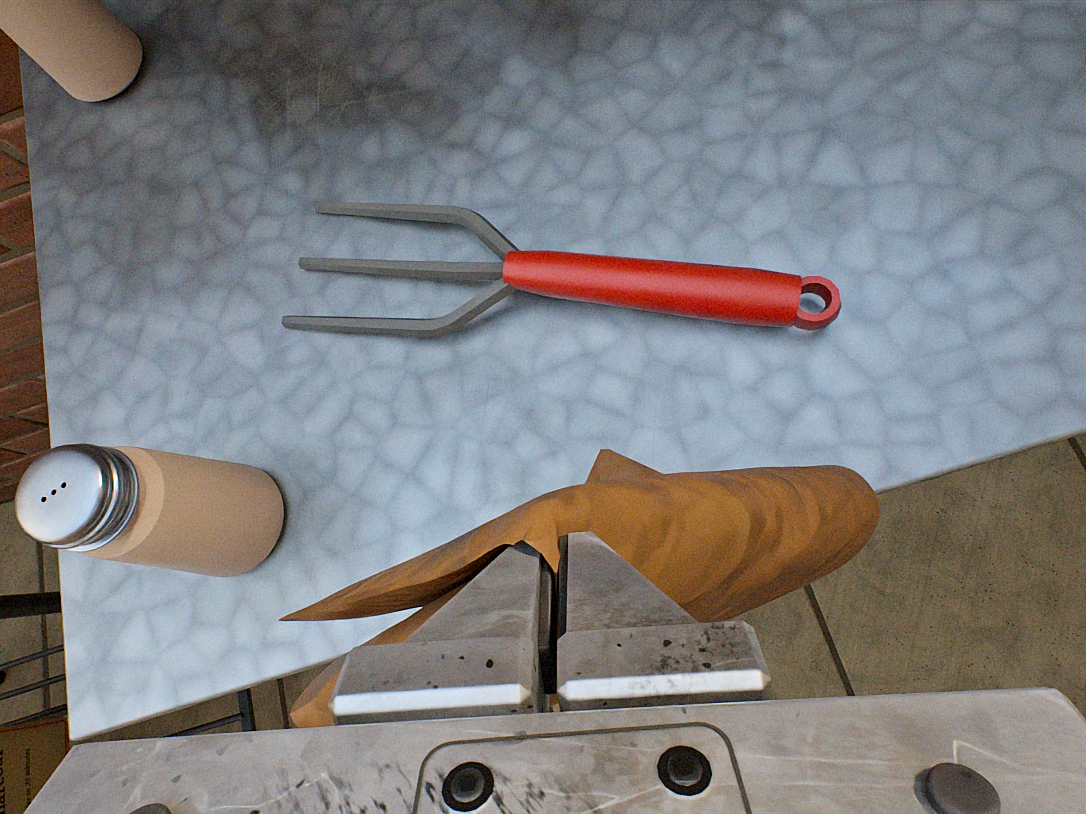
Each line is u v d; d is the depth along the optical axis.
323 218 0.389
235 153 0.412
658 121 0.364
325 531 0.341
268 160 0.407
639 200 0.354
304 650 0.328
